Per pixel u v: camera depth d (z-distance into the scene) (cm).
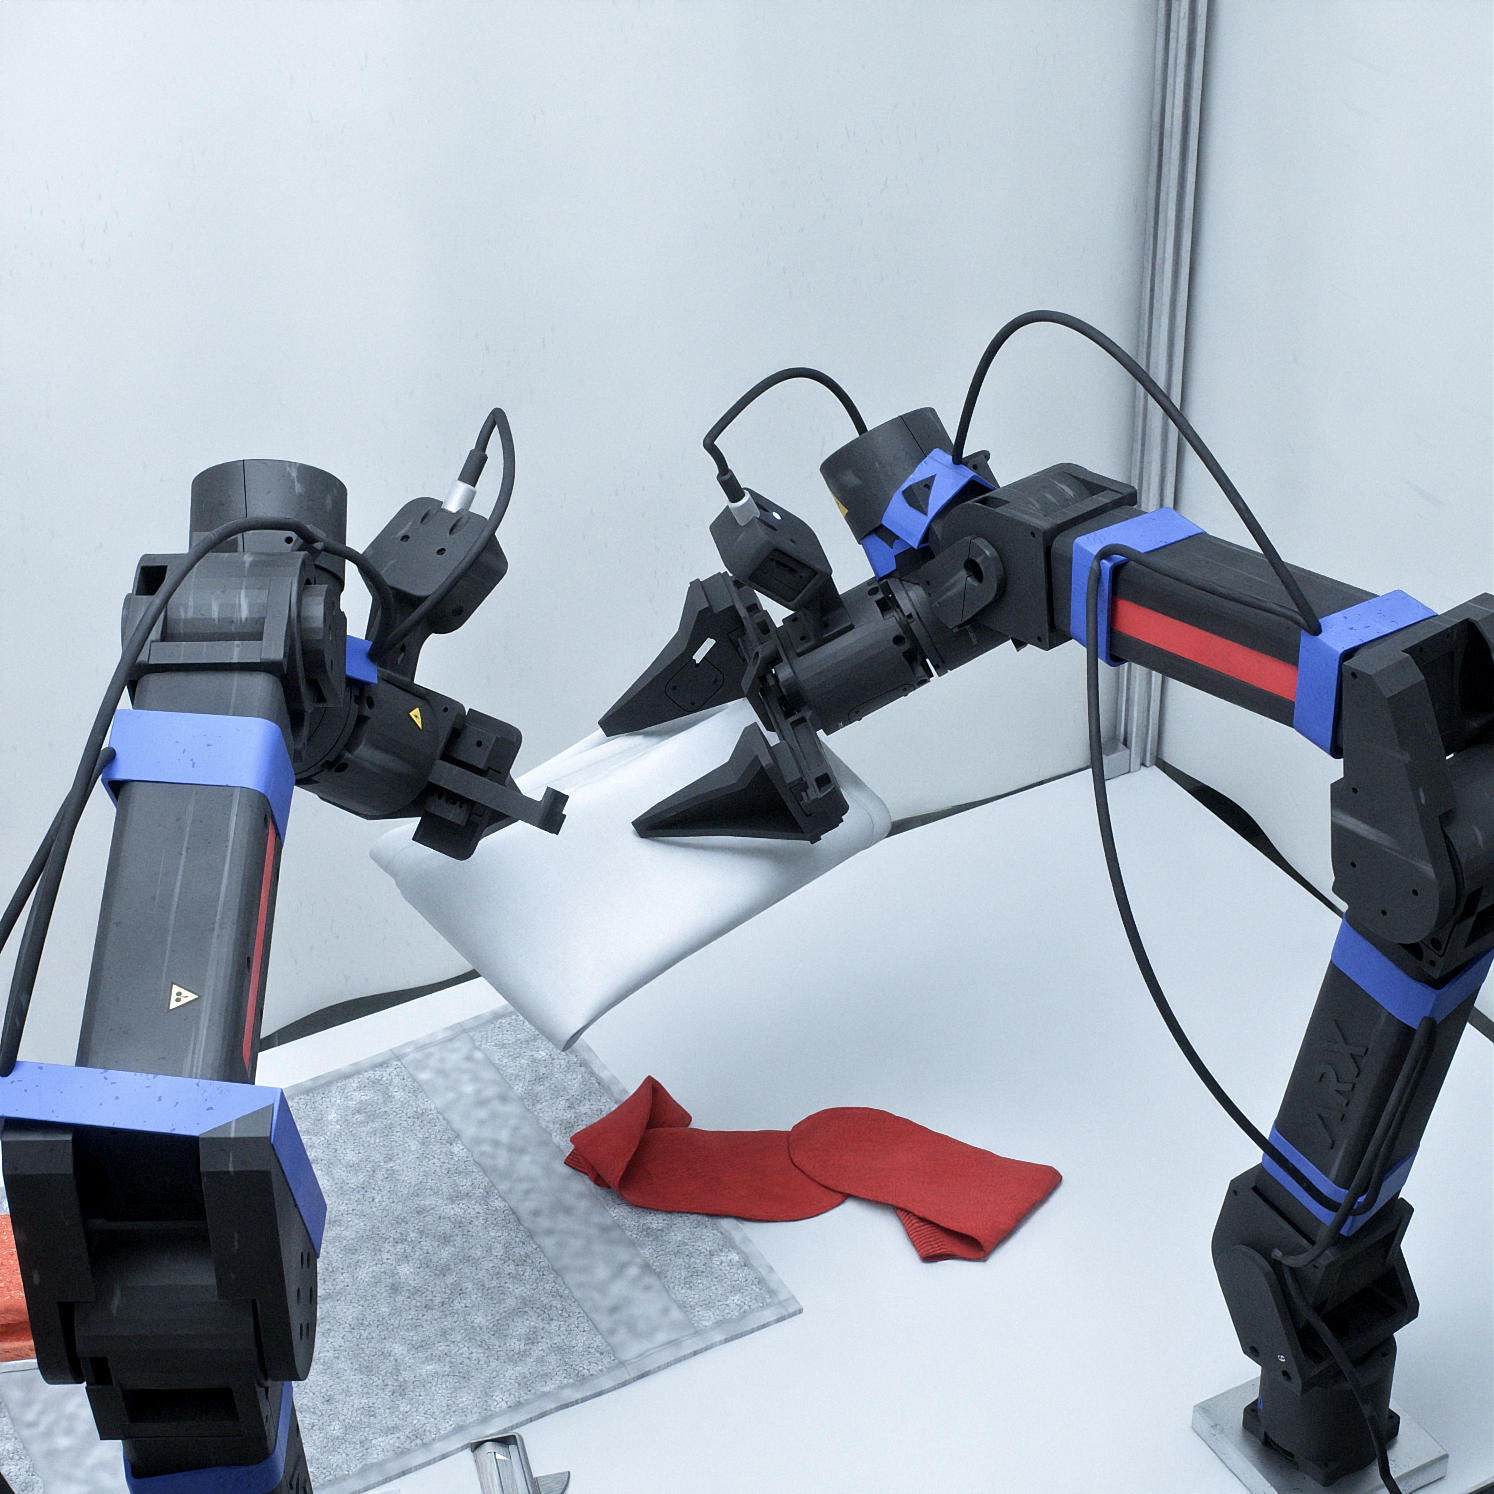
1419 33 153.4
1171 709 193.0
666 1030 173.1
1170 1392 148.8
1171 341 178.4
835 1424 147.4
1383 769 118.0
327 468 157.3
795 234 164.4
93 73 139.9
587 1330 152.5
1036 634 134.6
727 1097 168.1
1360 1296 142.5
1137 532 130.7
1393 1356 140.4
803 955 178.8
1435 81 153.4
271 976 171.5
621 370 163.1
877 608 141.5
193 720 105.8
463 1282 155.5
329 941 173.1
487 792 123.9
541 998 134.8
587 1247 157.6
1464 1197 160.3
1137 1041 171.6
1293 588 120.0
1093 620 128.0
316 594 111.3
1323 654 120.1
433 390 157.5
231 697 107.1
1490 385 156.7
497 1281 155.5
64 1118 94.9
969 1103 167.3
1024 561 133.4
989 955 178.5
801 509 174.1
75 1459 145.7
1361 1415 140.1
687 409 166.0
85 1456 145.9
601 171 156.6
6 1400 149.1
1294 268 168.8
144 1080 95.7
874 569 142.8
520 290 158.0
